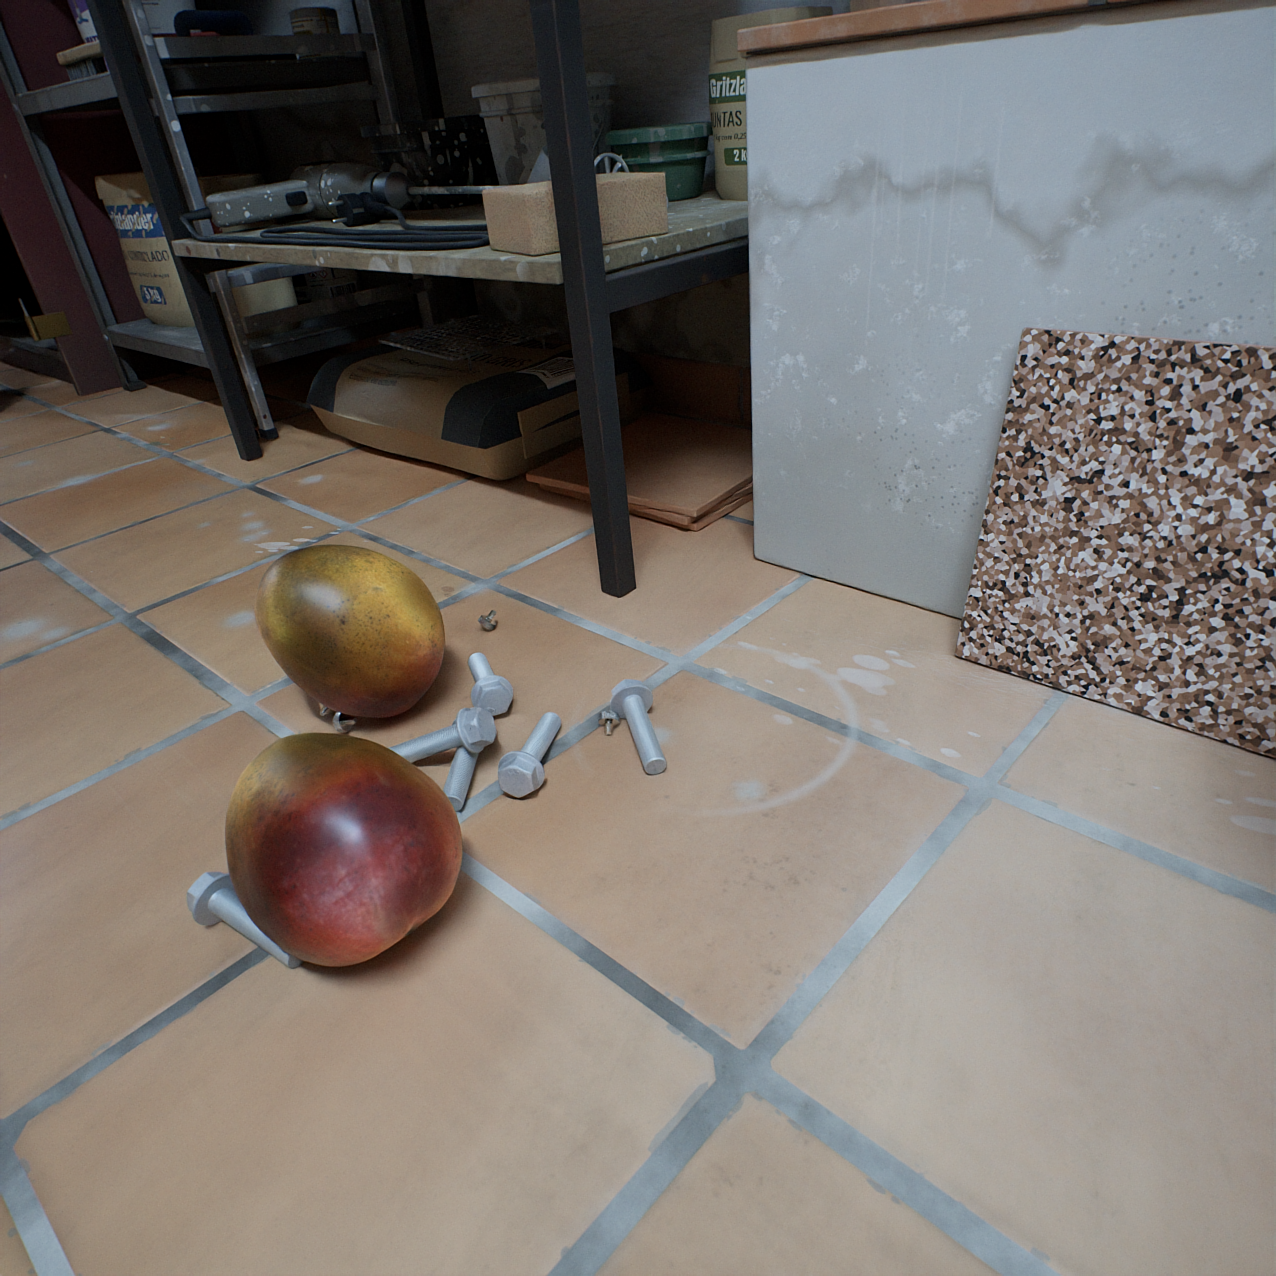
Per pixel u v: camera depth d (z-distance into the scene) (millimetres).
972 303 630
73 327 1699
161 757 684
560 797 605
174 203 1127
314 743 480
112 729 723
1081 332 583
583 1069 432
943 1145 387
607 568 832
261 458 1308
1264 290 515
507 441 1085
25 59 1527
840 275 688
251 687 761
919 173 615
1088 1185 369
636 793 602
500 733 674
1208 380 542
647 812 585
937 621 759
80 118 1608
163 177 1109
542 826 582
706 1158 391
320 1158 406
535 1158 397
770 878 527
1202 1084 401
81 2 1407
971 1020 437
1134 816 545
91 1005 489
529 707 701
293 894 431
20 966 518
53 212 1621
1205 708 594
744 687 701
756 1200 375
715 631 776
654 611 815
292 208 1165
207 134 1763
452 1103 423
